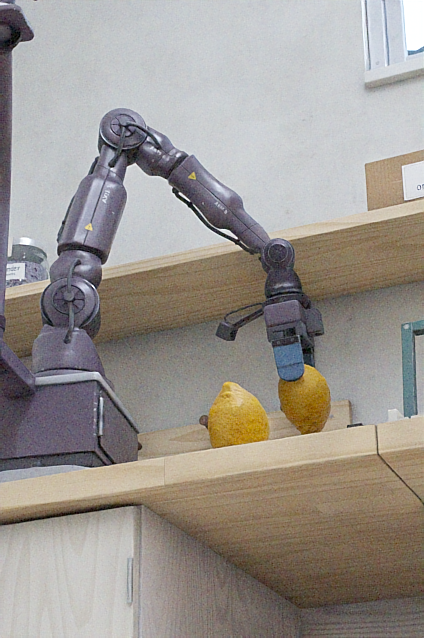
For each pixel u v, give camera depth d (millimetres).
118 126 2056
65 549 1616
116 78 2678
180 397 2342
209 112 2557
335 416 2197
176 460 1569
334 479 1548
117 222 2014
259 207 2430
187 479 1554
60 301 1919
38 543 1633
